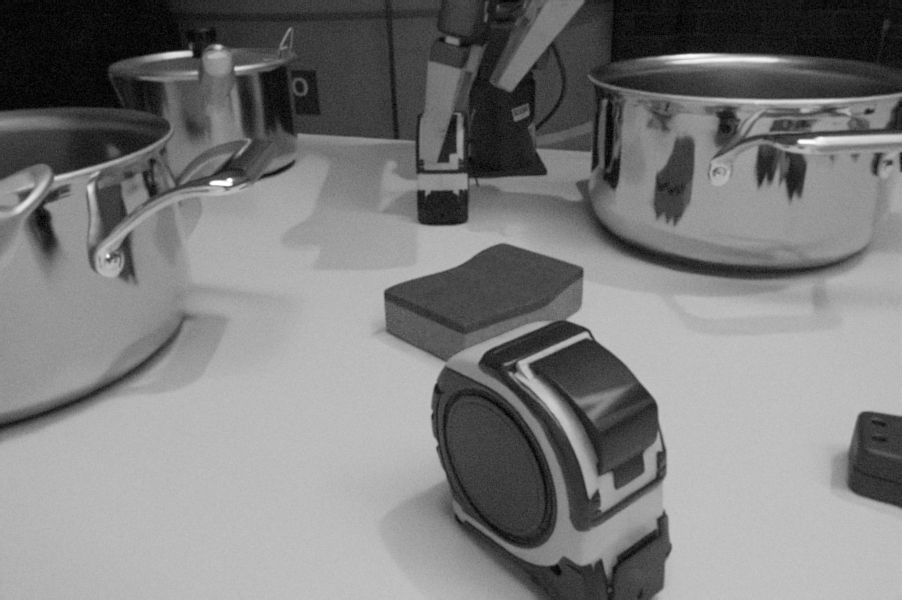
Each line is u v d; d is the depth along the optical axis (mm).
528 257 432
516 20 644
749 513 268
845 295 433
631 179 471
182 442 319
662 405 334
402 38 1734
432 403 254
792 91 572
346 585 243
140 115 429
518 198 629
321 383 361
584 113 2073
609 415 203
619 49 2806
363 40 1735
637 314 419
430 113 520
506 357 218
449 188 562
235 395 353
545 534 222
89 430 330
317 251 528
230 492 288
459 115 570
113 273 330
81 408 347
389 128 1822
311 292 462
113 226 330
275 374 370
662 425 320
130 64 721
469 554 254
